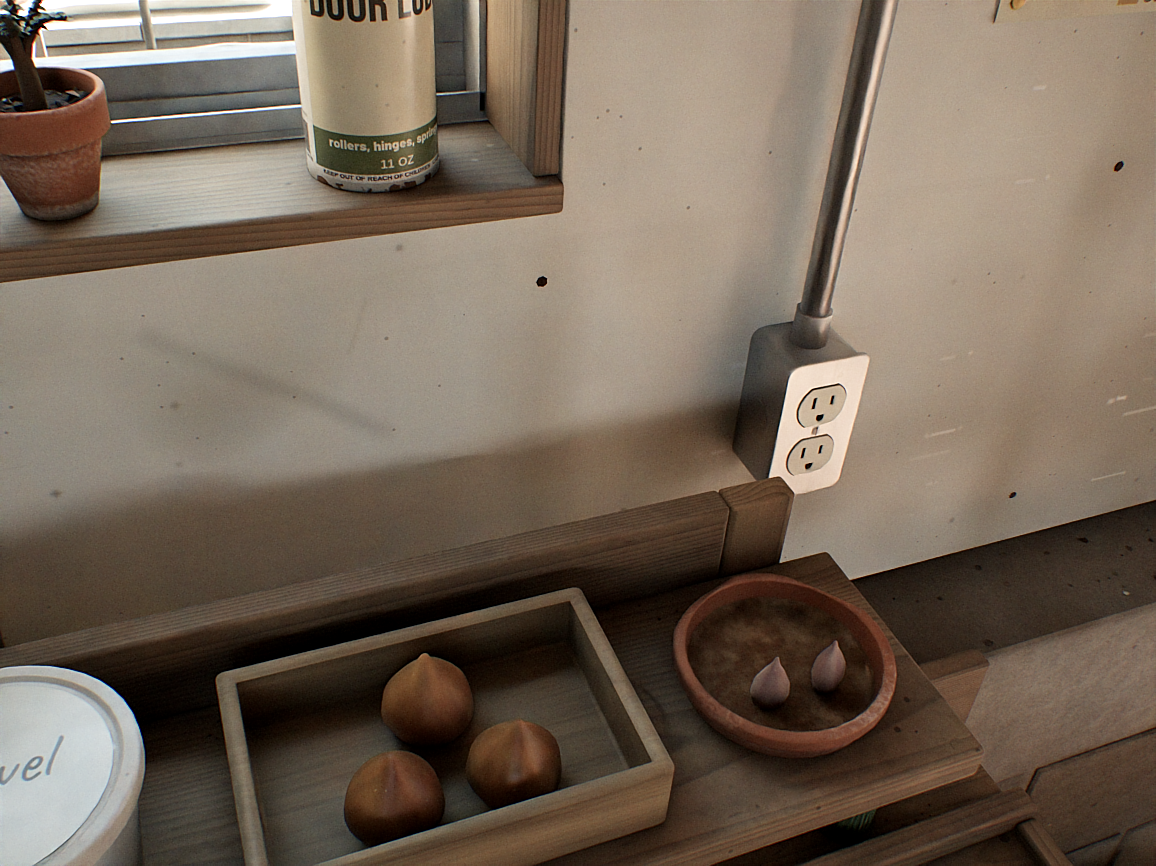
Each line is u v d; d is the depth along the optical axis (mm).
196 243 510
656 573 589
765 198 629
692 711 536
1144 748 1071
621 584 584
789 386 657
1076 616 878
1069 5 625
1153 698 1006
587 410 675
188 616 500
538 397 655
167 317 538
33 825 387
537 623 539
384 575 527
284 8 3469
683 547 585
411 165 543
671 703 539
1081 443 895
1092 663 915
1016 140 673
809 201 642
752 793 501
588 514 730
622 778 456
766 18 561
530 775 458
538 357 637
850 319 712
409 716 483
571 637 547
